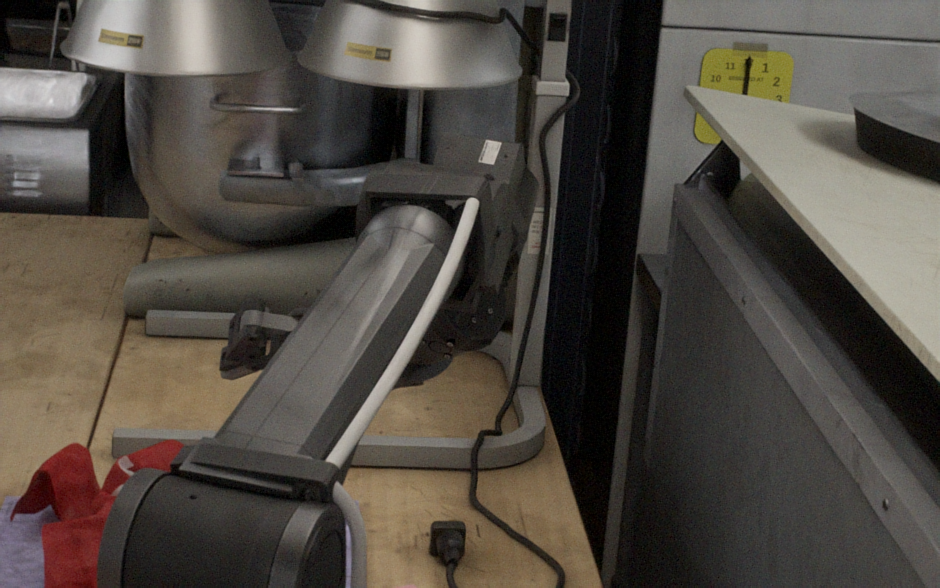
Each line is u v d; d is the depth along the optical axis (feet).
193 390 5.897
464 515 5.138
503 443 5.452
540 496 5.299
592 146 8.766
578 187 9.155
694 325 6.122
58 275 6.920
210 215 6.536
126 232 7.518
